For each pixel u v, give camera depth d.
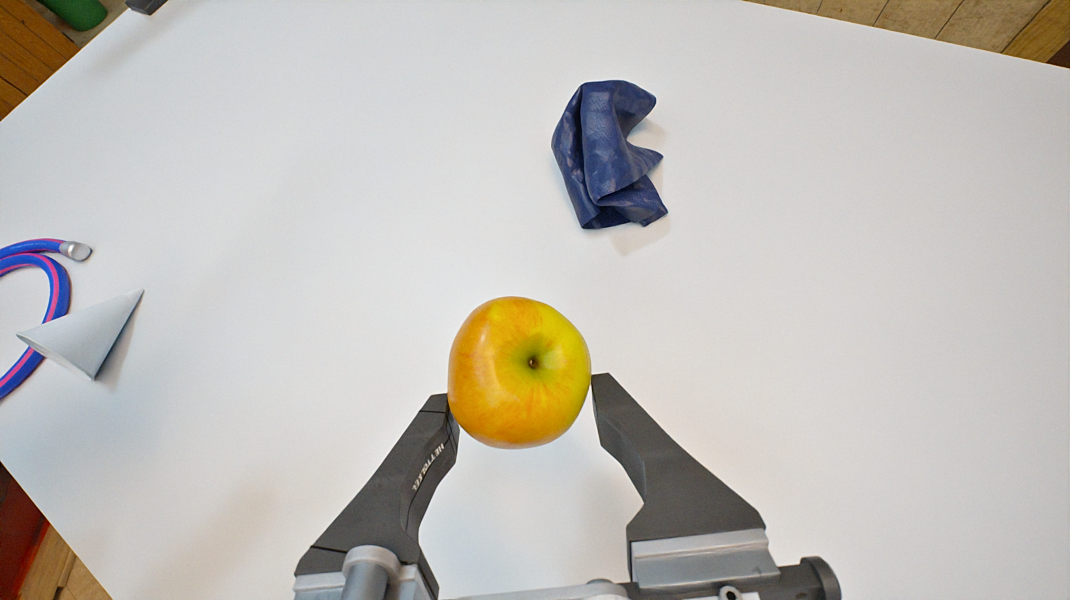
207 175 0.520
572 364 0.186
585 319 0.374
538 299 0.388
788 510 0.297
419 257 0.425
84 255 0.492
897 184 0.377
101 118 0.601
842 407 0.316
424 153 0.478
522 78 0.499
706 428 0.325
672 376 0.344
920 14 0.733
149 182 0.532
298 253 0.451
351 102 0.530
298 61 0.579
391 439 0.359
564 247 0.404
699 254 0.380
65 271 0.495
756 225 0.383
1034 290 0.326
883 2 0.747
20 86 1.853
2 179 0.584
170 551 0.351
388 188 0.466
